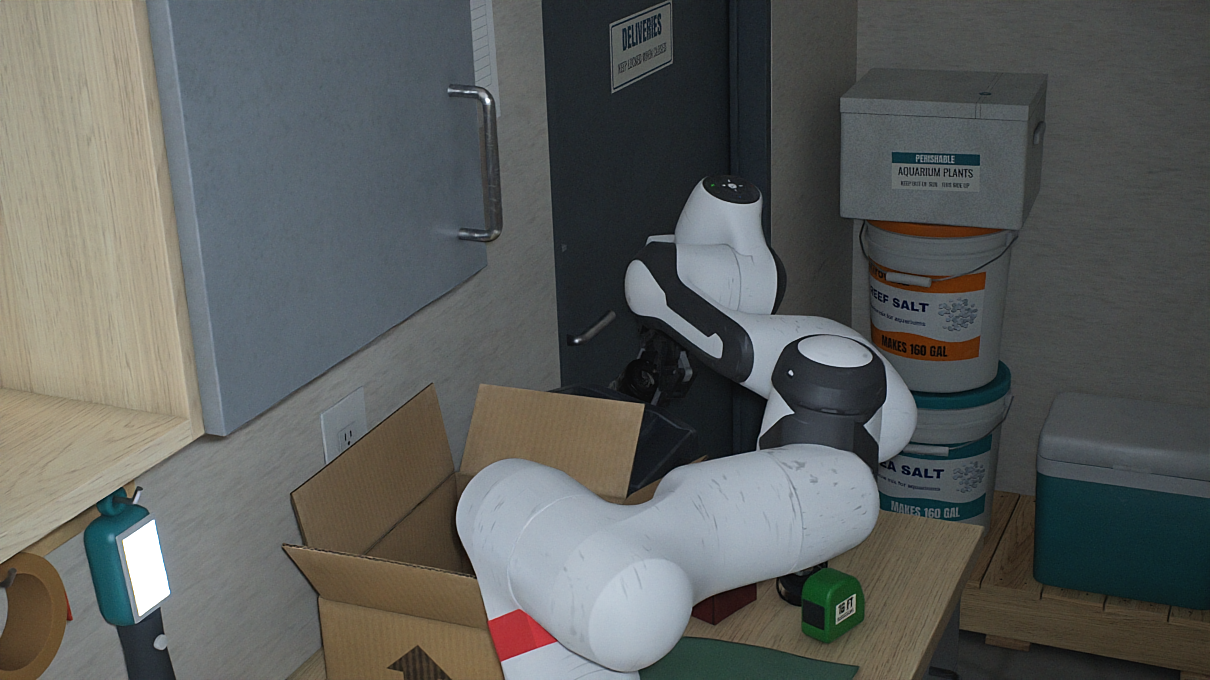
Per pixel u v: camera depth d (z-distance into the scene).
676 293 1.765
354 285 1.276
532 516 1.275
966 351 3.327
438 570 1.461
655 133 2.745
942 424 3.367
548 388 2.302
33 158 1.116
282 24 1.149
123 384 1.155
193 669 1.617
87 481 1.050
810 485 1.363
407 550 1.768
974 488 3.449
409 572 1.481
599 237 2.583
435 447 1.820
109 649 1.496
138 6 1.040
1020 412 3.683
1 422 1.147
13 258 1.158
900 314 3.329
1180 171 3.351
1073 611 3.310
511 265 2.151
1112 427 3.250
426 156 1.354
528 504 1.288
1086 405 3.356
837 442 1.421
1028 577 3.378
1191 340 3.462
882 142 3.195
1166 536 3.197
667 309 1.780
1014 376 3.659
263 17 1.128
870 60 3.548
